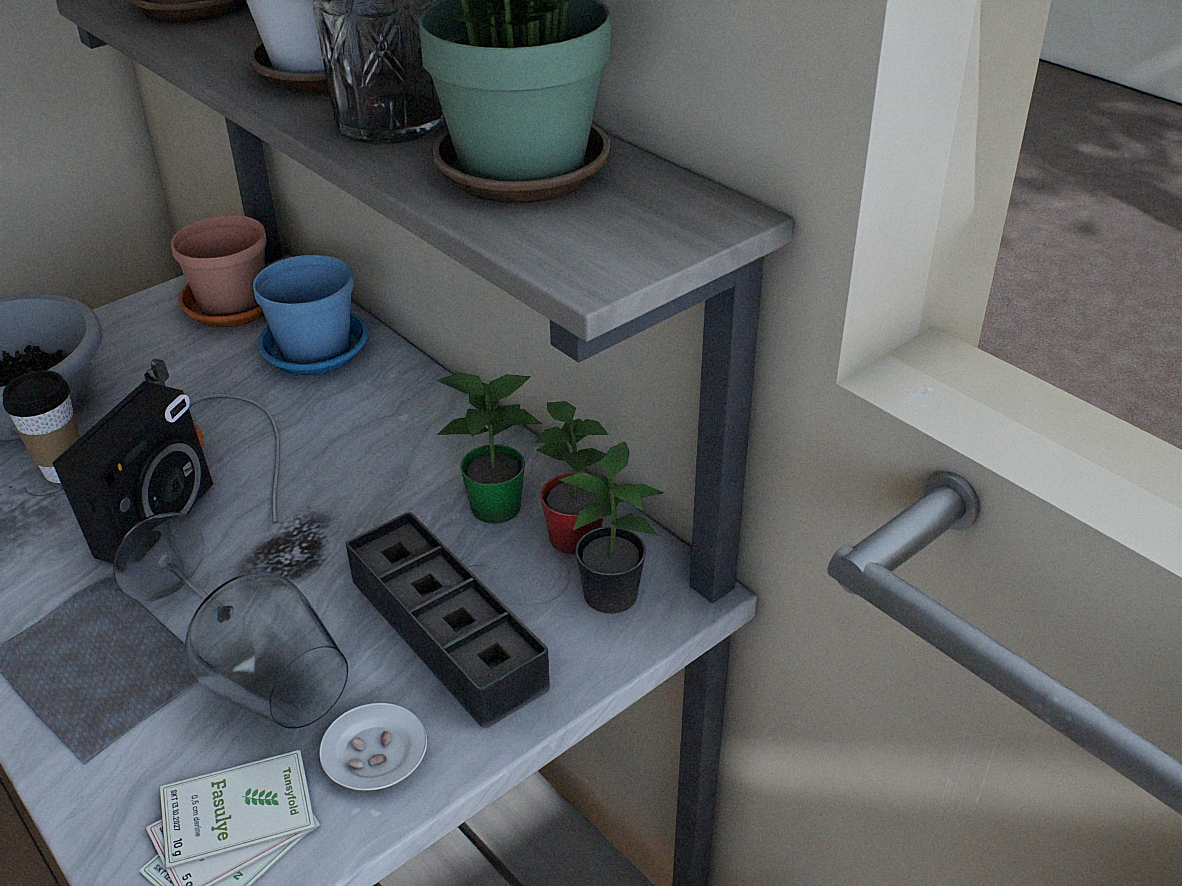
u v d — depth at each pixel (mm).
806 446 944
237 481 1212
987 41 807
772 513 1014
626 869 1435
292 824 881
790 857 1237
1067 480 795
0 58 1632
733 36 820
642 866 1545
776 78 806
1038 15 836
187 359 1390
